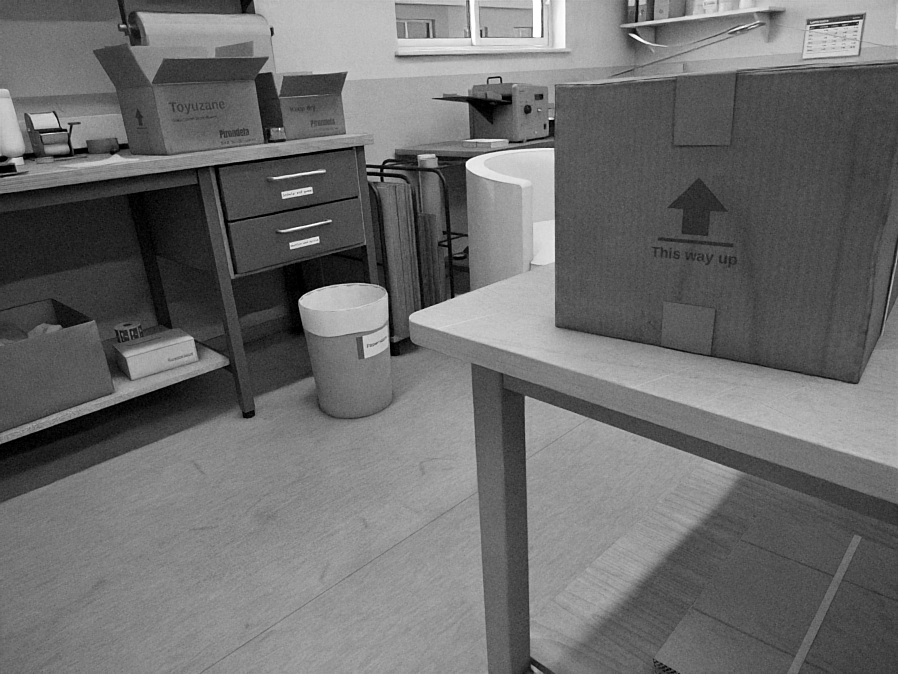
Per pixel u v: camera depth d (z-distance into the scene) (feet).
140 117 6.575
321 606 4.672
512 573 3.009
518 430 2.791
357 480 6.160
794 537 3.676
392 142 10.987
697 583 3.714
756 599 3.267
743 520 4.203
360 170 7.830
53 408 6.228
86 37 7.554
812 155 1.734
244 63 6.614
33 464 6.828
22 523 5.854
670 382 1.937
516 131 10.407
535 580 4.780
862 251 1.743
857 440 1.579
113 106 7.908
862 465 1.522
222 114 6.818
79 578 5.116
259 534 5.490
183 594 4.876
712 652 2.987
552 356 2.175
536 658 3.302
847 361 1.842
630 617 3.513
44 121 6.938
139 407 7.960
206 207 6.604
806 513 4.229
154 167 6.059
